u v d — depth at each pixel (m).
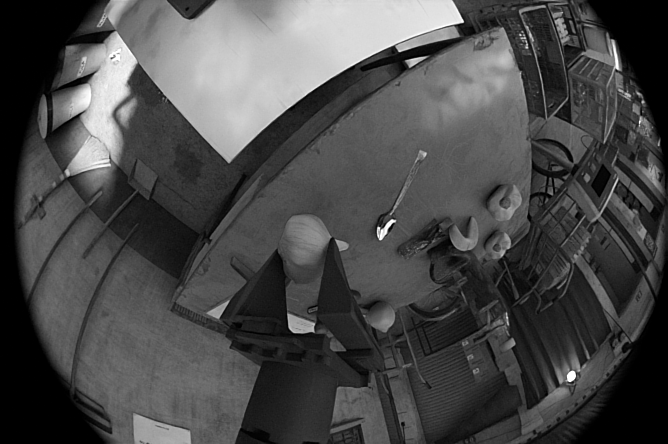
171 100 0.139
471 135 0.202
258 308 0.132
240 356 0.856
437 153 0.215
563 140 1.035
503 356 1.531
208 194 0.992
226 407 0.530
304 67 0.158
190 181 0.913
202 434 0.291
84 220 0.348
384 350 3.261
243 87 0.158
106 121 0.448
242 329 0.098
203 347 0.708
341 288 0.106
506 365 1.405
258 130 0.193
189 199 0.981
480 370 1.663
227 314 0.112
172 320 0.653
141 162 0.730
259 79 0.157
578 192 0.241
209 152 0.843
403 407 2.172
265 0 0.096
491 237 0.346
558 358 0.905
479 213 0.300
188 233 1.073
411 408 2.078
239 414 0.545
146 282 0.630
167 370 0.439
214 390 0.564
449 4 0.104
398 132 0.194
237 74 0.147
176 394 0.379
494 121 0.190
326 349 0.085
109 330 0.281
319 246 0.144
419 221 0.285
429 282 0.426
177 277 0.834
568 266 0.572
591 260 1.815
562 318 1.225
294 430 0.053
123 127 0.547
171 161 0.804
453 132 0.198
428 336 3.073
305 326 0.477
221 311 0.385
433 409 1.948
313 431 0.056
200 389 0.507
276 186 0.214
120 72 0.321
